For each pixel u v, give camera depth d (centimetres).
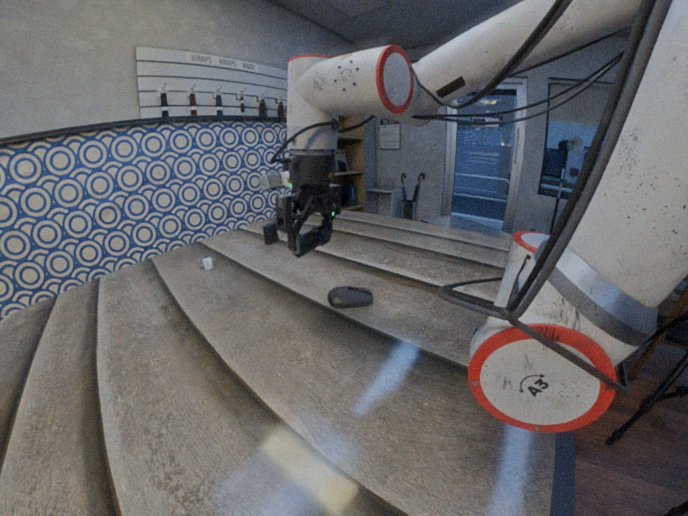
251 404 28.1
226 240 95.9
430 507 15.7
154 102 100.7
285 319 46.4
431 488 17.6
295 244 37.9
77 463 14.6
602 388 9.6
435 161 273.6
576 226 8.4
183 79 108.8
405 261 70.3
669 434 43.7
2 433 13.1
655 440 44.9
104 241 64.7
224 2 105.9
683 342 54.4
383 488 18.2
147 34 81.4
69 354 30.5
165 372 31.5
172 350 36.4
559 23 12.7
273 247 85.2
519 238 26.3
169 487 16.0
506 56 18.2
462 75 22.4
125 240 71.5
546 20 7.0
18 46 37.4
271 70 156.5
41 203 43.7
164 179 78.8
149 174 73.3
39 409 18.5
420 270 64.4
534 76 165.6
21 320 36.8
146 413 24.0
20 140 33.1
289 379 32.6
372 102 22.5
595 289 9.9
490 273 60.7
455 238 88.7
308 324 44.9
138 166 68.9
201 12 98.4
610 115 5.7
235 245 89.3
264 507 16.1
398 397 29.2
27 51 41.0
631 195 8.0
